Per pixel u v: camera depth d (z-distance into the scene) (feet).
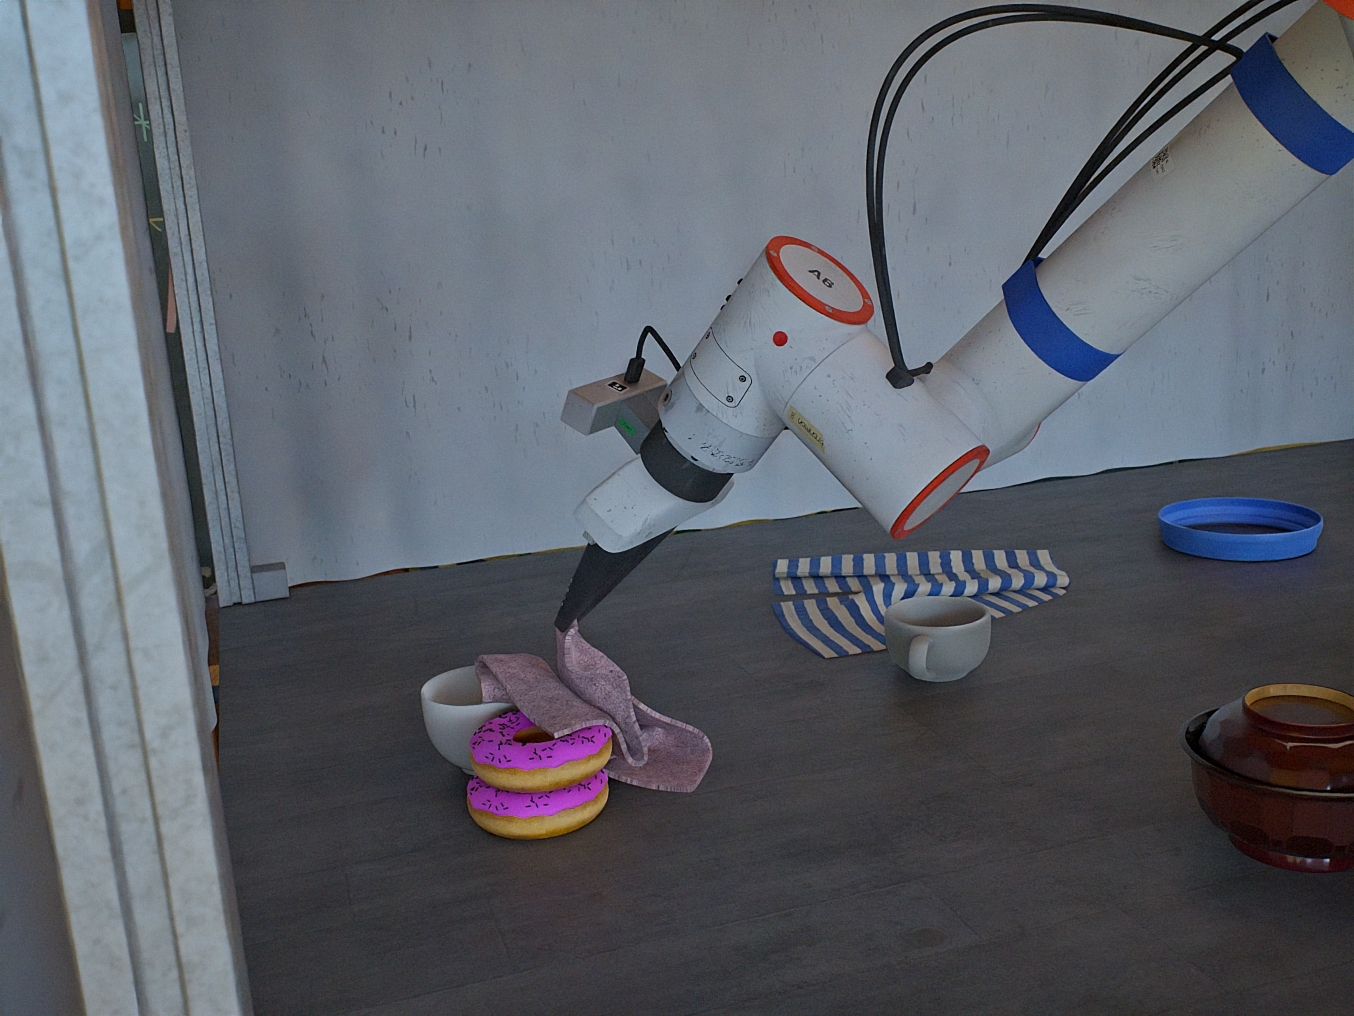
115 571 1.102
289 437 5.330
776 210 5.740
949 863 2.960
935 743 3.580
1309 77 2.327
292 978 2.673
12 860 1.286
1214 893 2.777
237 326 5.154
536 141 5.367
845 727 3.719
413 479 5.505
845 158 5.782
